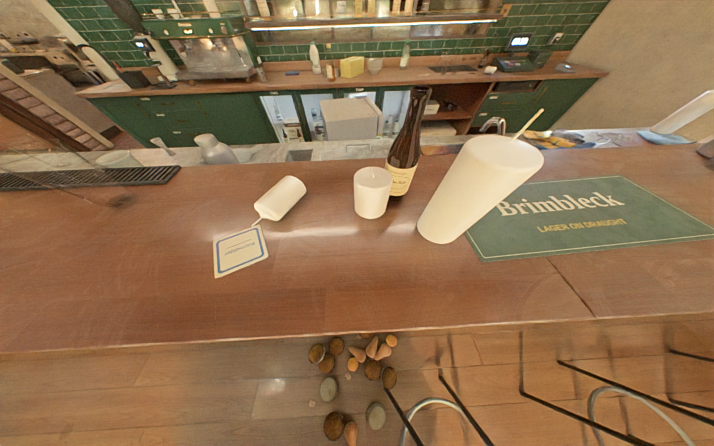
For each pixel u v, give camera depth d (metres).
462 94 2.173
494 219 0.351
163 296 0.272
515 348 1.035
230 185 0.440
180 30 1.360
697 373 0.951
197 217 0.374
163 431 0.860
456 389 0.931
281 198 0.335
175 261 0.310
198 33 1.378
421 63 1.945
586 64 1.811
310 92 1.711
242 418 0.882
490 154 0.173
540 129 2.189
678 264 0.287
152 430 0.863
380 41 1.788
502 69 1.733
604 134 0.899
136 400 0.931
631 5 1.510
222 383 0.966
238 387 0.954
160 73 1.870
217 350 1.060
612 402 0.889
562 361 0.981
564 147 0.774
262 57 1.849
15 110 1.945
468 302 0.257
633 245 0.308
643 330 1.077
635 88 1.516
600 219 0.345
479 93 1.898
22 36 3.619
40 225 0.370
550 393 0.914
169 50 1.768
